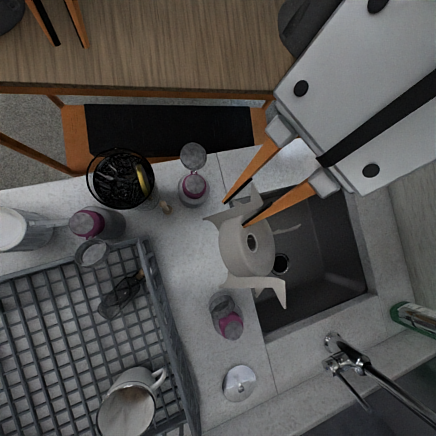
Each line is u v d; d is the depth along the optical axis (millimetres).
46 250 348
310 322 469
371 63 67
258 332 431
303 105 83
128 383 305
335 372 387
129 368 363
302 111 84
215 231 418
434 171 431
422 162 71
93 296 362
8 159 1101
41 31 439
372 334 499
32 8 143
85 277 360
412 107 63
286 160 464
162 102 1306
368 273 521
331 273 655
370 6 60
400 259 530
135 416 333
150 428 367
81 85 456
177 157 1164
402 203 508
